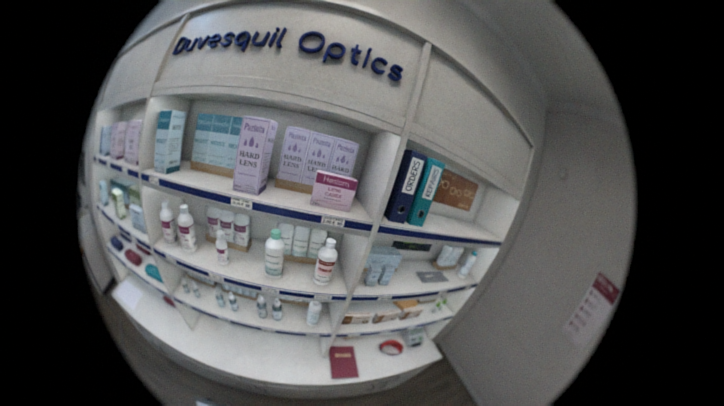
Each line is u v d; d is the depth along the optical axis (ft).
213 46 0.641
